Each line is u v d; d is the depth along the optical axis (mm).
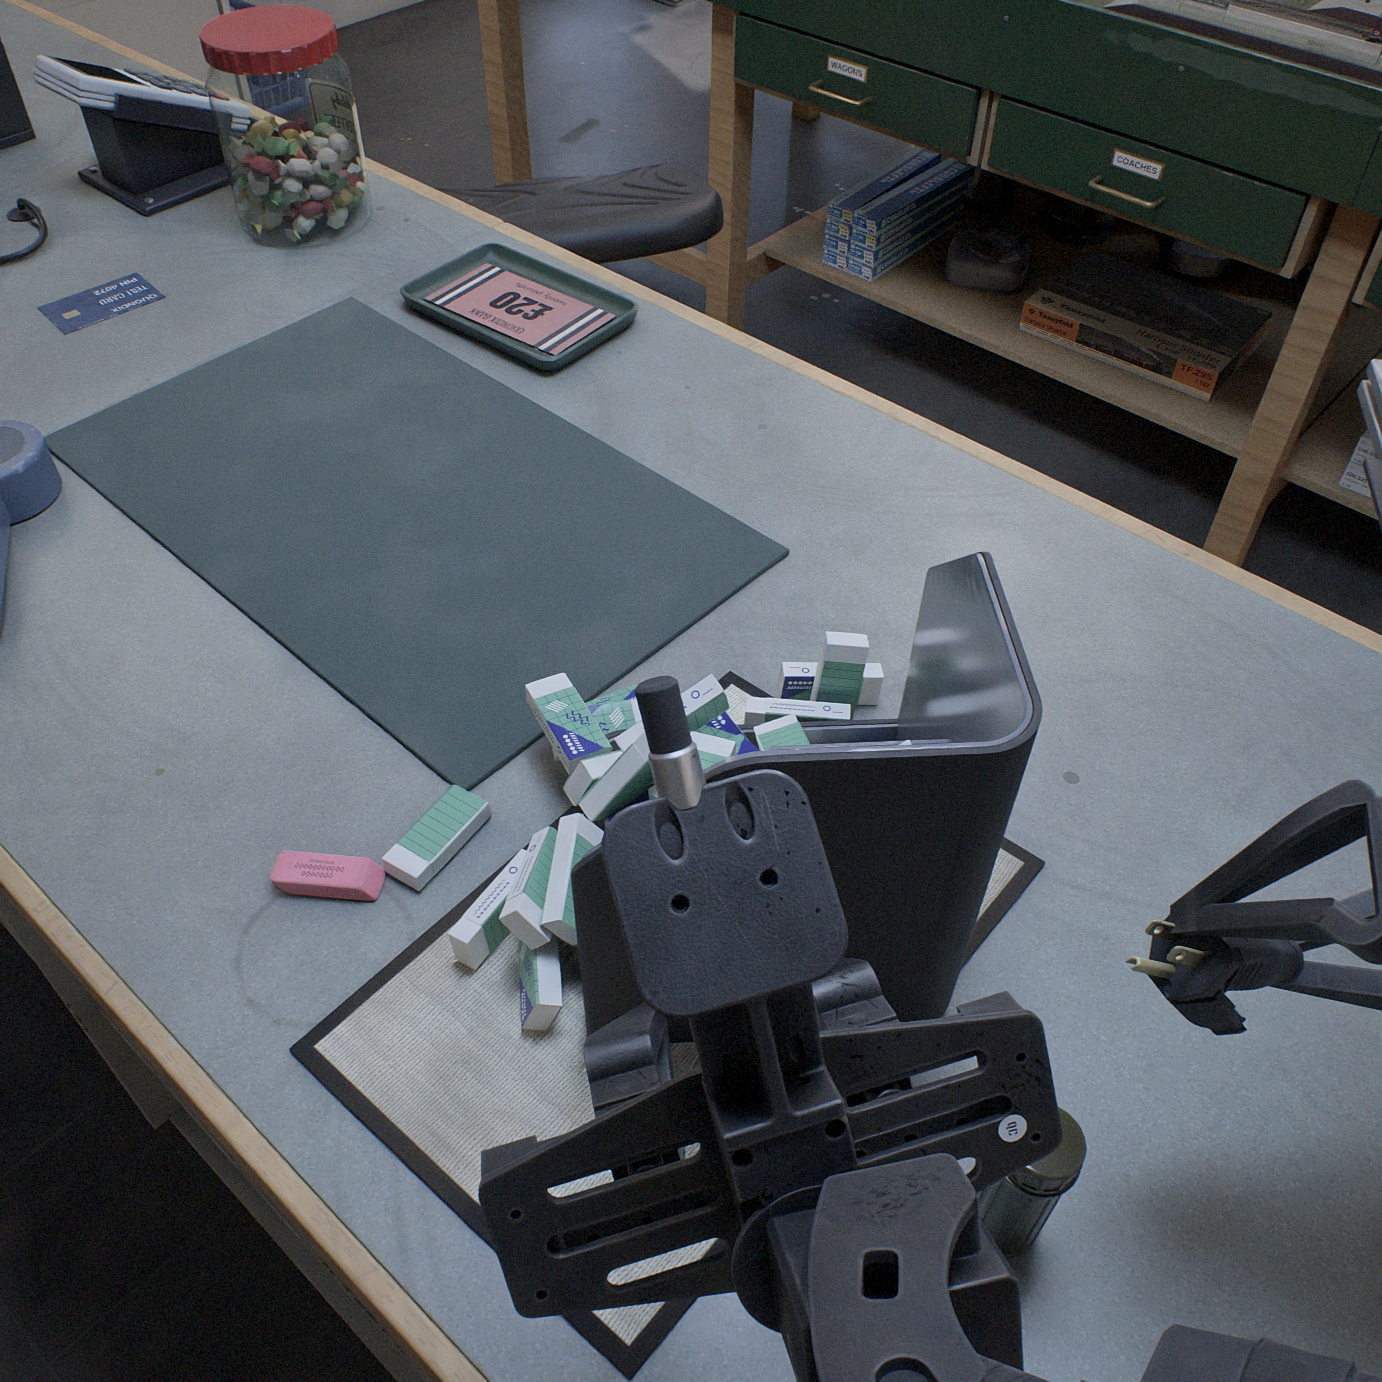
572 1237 330
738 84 2257
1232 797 663
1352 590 2160
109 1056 1246
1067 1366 472
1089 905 616
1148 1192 518
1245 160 1676
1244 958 418
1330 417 2175
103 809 650
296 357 941
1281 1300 488
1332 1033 569
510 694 704
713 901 268
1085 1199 516
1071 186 1866
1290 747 688
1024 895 619
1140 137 1755
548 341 954
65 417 892
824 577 781
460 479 839
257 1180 536
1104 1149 530
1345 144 1581
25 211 1108
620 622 745
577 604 756
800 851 271
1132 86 1723
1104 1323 482
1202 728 697
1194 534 2259
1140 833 646
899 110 1992
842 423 896
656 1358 472
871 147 3381
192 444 864
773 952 266
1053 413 2518
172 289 1018
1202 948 425
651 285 2852
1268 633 751
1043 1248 502
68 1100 1498
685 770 270
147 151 1104
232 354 943
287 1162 525
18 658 725
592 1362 471
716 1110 285
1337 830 395
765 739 631
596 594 762
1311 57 1596
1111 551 802
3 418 891
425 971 583
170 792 658
